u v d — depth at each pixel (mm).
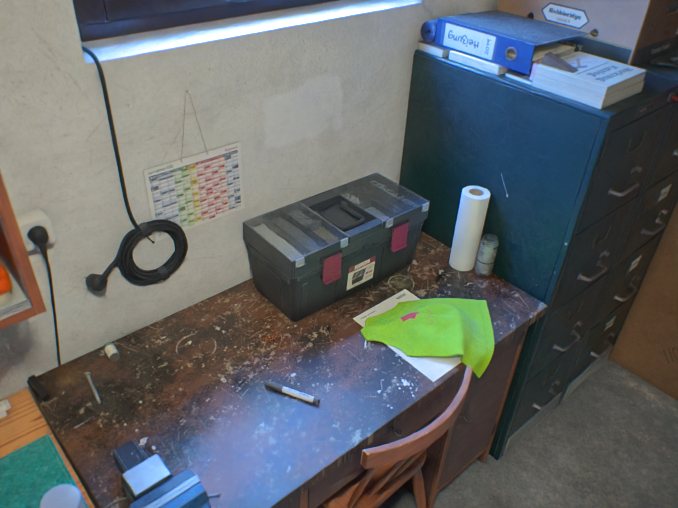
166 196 1428
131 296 1505
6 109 1102
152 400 1366
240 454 1257
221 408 1355
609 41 1679
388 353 1519
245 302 1662
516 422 2071
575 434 2262
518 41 1506
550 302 1702
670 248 2204
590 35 1714
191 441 1279
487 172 1700
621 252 1944
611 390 2452
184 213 1488
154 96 1288
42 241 1201
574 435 2258
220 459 1245
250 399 1380
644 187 1782
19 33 1057
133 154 1321
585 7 1695
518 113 1550
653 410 2372
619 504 2026
